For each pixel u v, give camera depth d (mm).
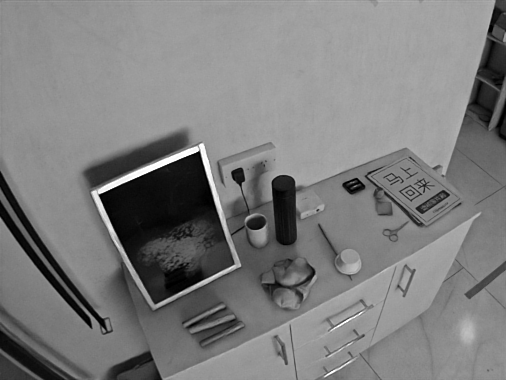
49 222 762
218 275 1011
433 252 1304
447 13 1198
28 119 594
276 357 1092
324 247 1144
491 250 2212
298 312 972
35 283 812
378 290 1215
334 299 1024
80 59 613
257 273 1049
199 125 920
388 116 1363
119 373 1314
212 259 984
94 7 568
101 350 1160
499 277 2064
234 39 830
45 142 653
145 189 786
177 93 824
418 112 1457
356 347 1516
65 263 861
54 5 503
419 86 1360
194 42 771
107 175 820
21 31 480
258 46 883
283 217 1045
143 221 808
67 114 660
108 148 782
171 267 904
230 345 874
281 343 955
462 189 2597
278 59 944
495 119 3143
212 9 746
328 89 1114
